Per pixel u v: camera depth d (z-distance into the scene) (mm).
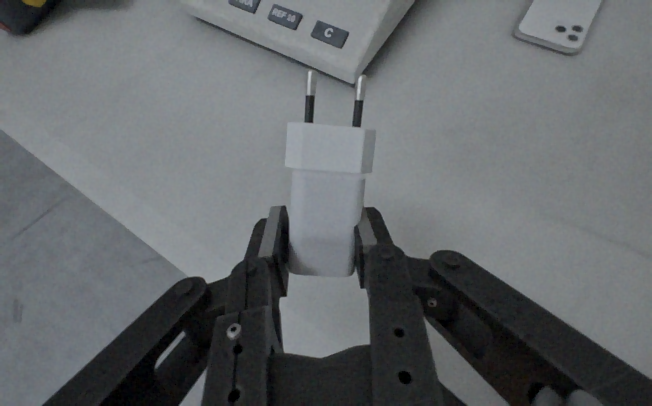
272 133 295
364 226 101
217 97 319
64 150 312
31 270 1179
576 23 300
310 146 97
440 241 240
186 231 264
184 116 314
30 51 377
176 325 71
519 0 331
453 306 81
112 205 281
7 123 334
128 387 60
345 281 235
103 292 1117
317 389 54
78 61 362
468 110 283
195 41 356
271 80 321
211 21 344
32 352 1059
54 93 345
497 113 279
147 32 370
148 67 346
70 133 320
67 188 1310
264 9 306
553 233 234
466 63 305
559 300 216
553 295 217
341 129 96
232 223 263
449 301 80
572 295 216
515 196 248
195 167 288
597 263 223
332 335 221
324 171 100
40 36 387
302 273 106
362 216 107
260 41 322
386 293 72
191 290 79
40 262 1188
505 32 316
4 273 1185
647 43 293
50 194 1306
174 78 336
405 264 81
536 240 233
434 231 243
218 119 308
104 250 1181
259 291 77
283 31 299
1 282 1171
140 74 343
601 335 205
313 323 225
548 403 54
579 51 297
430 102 291
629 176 245
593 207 238
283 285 100
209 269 249
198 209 271
